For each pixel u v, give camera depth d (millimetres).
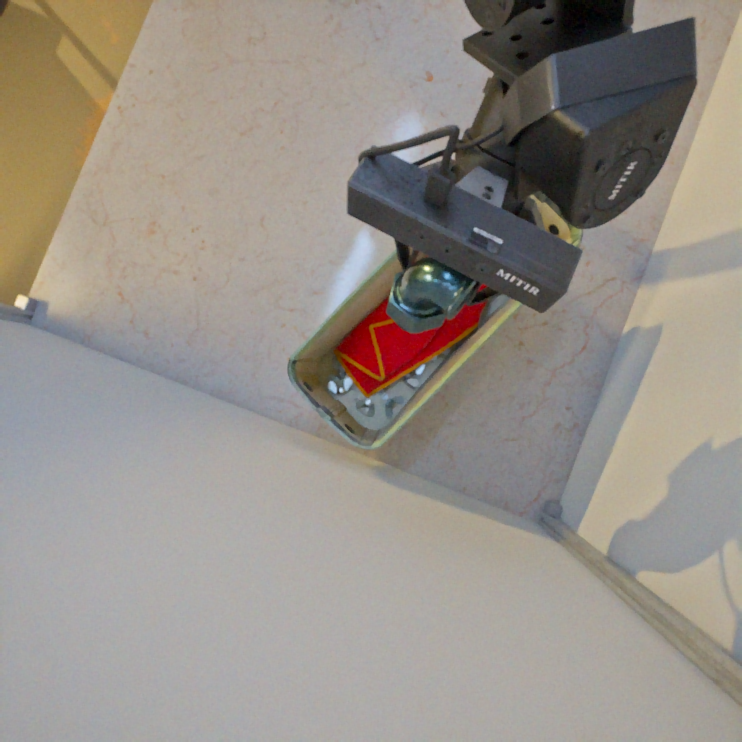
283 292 633
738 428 366
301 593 199
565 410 627
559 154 204
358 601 212
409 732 142
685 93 187
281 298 633
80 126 1466
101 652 127
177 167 640
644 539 425
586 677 225
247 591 184
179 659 135
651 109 186
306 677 148
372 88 645
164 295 633
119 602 149
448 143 171
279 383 628
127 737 106
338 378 617
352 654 170
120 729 107
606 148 193
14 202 1456
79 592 147
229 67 645
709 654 295
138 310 632
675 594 365
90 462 250
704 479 381
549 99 195
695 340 464
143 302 632
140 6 1482
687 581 358
